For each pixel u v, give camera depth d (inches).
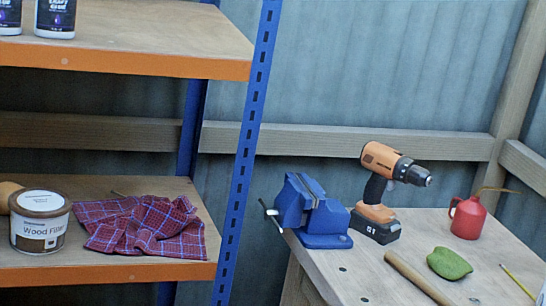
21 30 55.49
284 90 81.89
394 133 86.04
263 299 91.63
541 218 87.77
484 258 80.25
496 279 76.79
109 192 73.00
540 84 89.22
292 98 82.57
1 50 53.10
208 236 68.86
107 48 55.34
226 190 84.31
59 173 77.97
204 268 65.24
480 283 75.53
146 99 77.48
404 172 76.01
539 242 88.06
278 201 76.78
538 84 89.42
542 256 88.06
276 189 86.48
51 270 60.93
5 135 72.47
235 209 63.71
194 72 57.93
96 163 78.93
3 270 59.69
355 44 82.44
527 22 86.02
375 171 78.36
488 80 88.87
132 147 76.79
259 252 89.43
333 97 83.70
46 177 73.54
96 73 74.76
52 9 54.13
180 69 57.50
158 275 64.12
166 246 65.92
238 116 81.19
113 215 66.65
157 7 67.90
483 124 91.88
